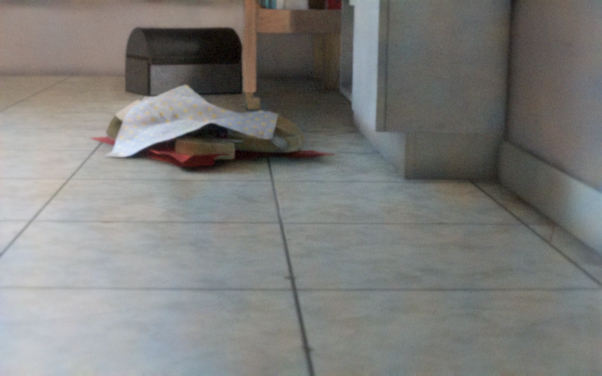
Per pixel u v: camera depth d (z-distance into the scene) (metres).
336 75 3.450
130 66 3.273
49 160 1.923
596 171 1.330
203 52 3.216
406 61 1.746
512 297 1.083
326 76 3.449
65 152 2.024
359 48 1.993
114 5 3.908
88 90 3.342
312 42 3.969
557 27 1.496
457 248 1.295
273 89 3.480
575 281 1.148
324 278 1.147
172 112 2.125
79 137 2.239
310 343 0.929
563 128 1.468
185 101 2.144
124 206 1.517
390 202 1.582
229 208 1.517
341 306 1.043
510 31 1.757
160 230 1.366
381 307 1.042
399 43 1.740
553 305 1.055
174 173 1.806
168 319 0.991
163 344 0.919
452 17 1.736
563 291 1.107
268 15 2.609
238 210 1.504
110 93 3.250
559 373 0.859
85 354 0.888
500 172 1.765
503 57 1.752
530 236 1.367
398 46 1.741
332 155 2.044
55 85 3.511
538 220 1.469
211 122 1.927
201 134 2.126
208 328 0.966
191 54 3.198
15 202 1.530
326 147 2.152
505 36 1.746
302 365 0.873
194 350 0.905
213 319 0.994
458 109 1.764
